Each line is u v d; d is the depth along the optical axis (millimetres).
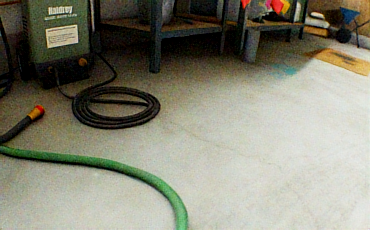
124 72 1073
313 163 568
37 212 379
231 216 419
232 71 1195
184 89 936
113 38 1463
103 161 502
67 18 807
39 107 663
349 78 1367
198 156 574
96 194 441
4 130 594
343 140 676
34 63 803
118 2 1402
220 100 869
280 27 1964
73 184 456
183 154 578
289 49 1962
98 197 435
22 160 497
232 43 1885
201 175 516
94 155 546
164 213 417
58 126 641
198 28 1202
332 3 3522
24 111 700
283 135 683
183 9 1889
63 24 806
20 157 500
